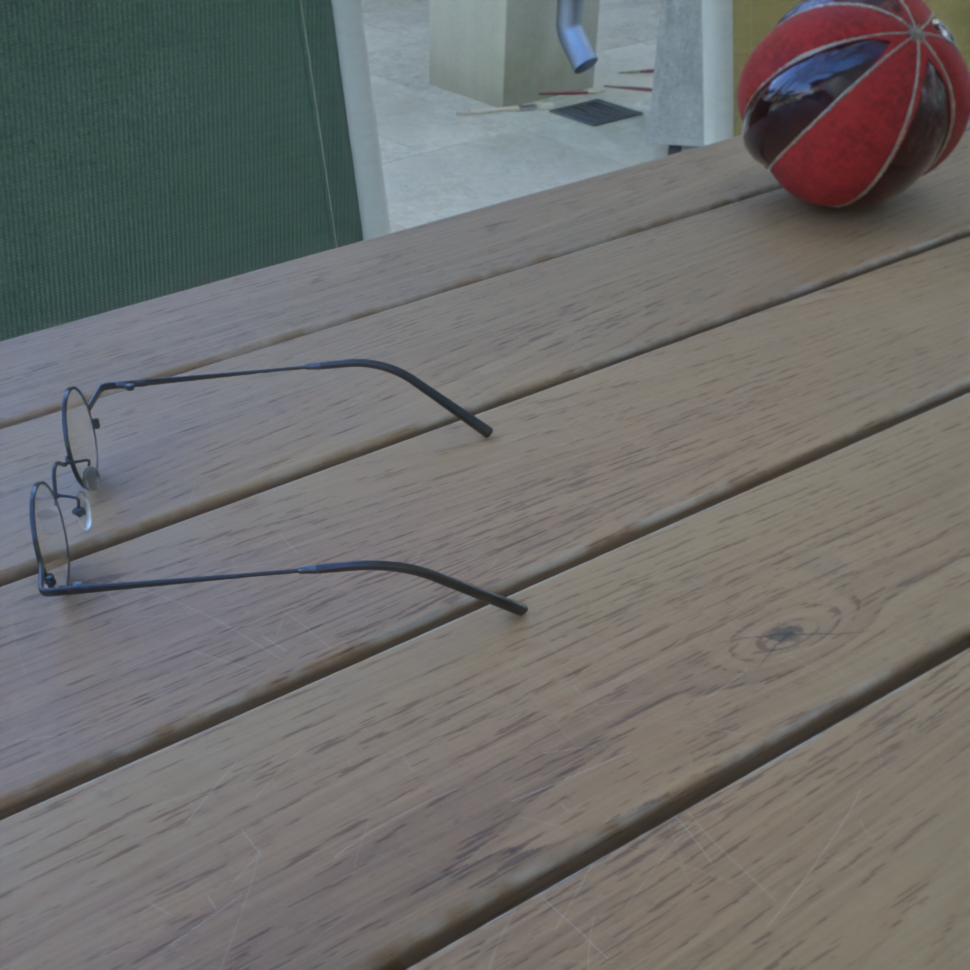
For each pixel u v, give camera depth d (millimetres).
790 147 605
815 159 601
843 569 405
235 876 313
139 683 370
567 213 645
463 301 567
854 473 448
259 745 349
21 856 320
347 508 439
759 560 410
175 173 824
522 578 408
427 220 2749
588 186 674
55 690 369
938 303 553
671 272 586
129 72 787
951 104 593
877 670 367
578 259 600
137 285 834
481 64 3337
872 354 518
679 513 437
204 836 323
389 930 299
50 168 779
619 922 299
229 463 464
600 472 453
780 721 351
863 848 315
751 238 614
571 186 674
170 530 431
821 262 590
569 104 3355
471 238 623
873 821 322
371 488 449
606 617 389
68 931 301
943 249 598
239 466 463
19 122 761
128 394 507
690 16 2772
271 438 478
